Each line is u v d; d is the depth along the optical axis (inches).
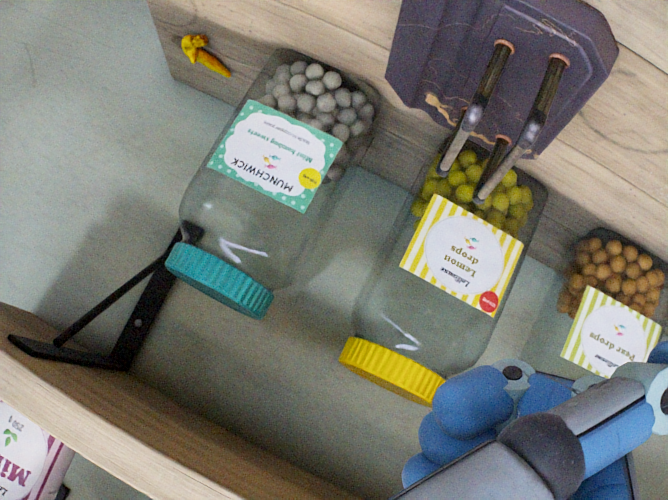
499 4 11.65
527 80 13.54
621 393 4.06
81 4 27.26
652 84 12.33
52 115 25.87
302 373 24.29
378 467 23.69
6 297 23.97
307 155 18.16
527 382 5.31
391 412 24.20
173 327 24.30
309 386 24.20
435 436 5.54
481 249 18.41
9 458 15.57
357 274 25.29
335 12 16.28
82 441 12.39
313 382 24.24
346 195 25.98
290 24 17.91
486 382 5.28
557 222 21.57
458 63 14.44
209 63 22.27
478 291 18.16
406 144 21.96
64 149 25.56
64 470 17.16
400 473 23.69
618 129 14.65
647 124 13.75
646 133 14.09
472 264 18.28
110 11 27.24
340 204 25.87
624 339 18.50
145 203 25.30
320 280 25.13
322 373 24.35
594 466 3.90
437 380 18.09
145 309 24.05
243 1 17.76
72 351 18.48
